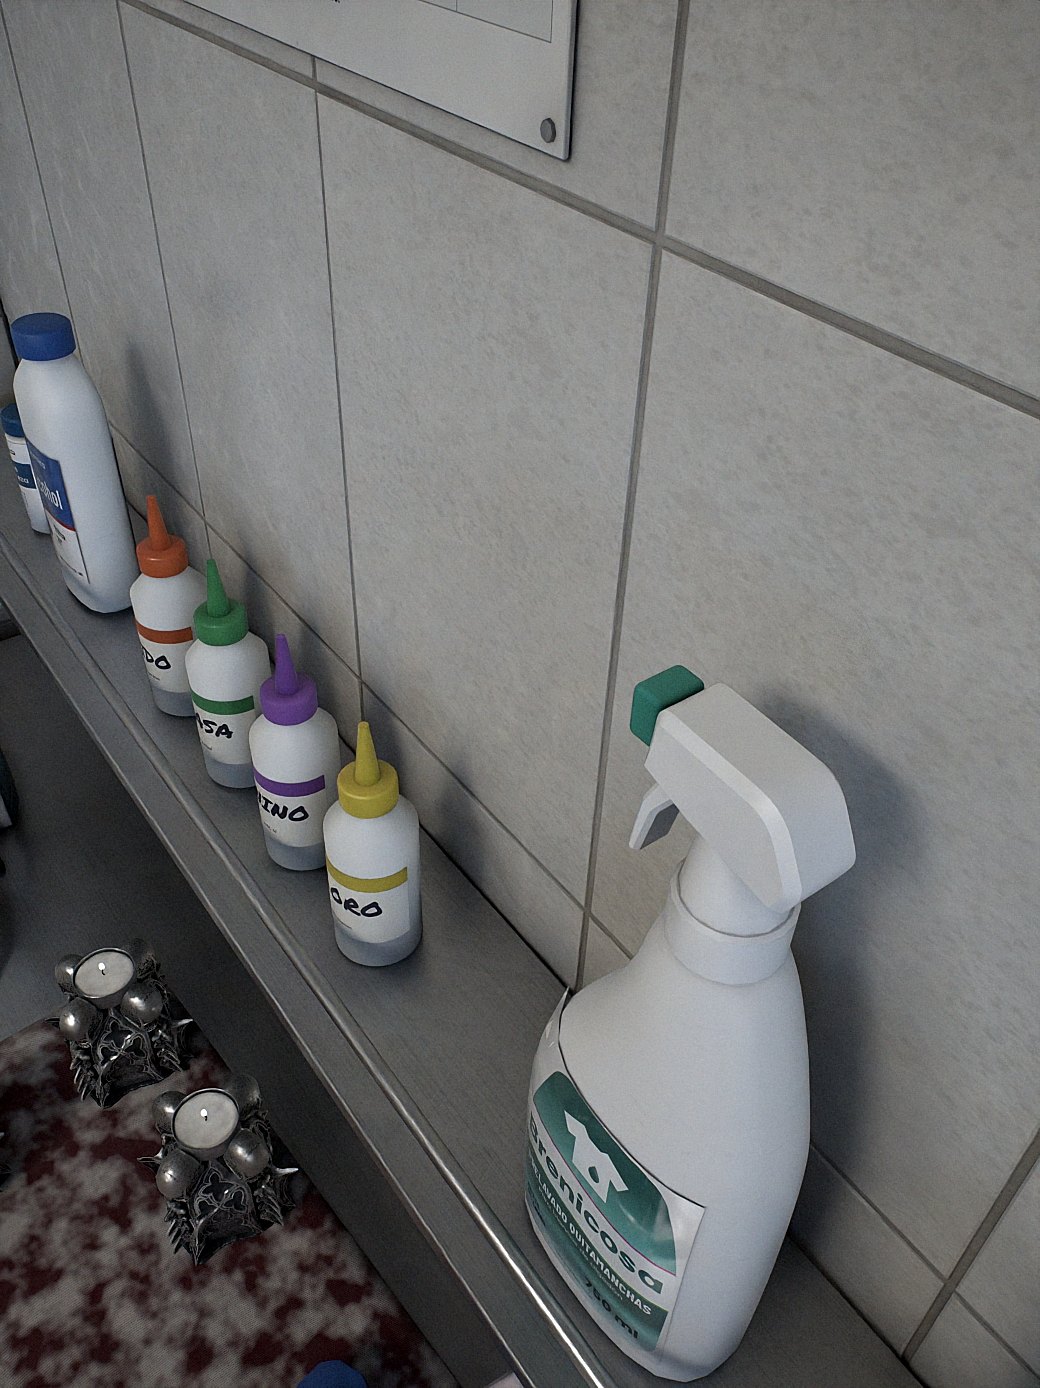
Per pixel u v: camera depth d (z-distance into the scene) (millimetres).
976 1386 412
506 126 361
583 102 335
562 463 409
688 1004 317
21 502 890
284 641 540
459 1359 659
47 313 695
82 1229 709
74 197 738
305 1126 764
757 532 342
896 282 272
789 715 360
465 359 435
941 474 282
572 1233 424
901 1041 375
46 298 878
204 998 836
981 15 234
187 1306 676
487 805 569
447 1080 526
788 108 279
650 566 390
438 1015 552
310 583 652
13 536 854
